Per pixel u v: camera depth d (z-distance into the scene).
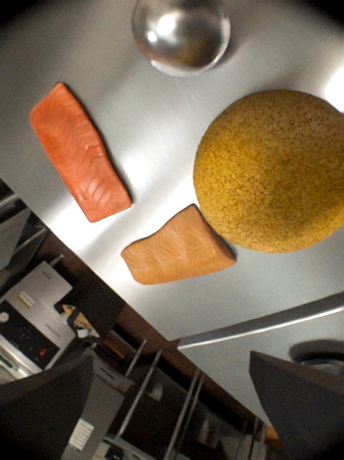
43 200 0.343
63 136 0.245
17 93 0.256
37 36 0.208
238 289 0.291
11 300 1.649
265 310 0.293
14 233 0.988
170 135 0.219
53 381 0.059
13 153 0.314
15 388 0.051
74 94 0.231
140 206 0.279
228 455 2.437
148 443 2.082
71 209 0.329
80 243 0.365
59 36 0.202
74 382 0.070
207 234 0.243
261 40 0.153
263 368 0.075
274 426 0.066
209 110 0.194
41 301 1.791
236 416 2.650
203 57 0.133
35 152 0.297
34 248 1.793
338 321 0.259
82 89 0.225
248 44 0.157
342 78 0.146
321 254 0.225
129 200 0.271
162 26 0.111
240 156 0.144
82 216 0.328
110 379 1.911
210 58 0.138
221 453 2.517
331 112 0.131
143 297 0.379
